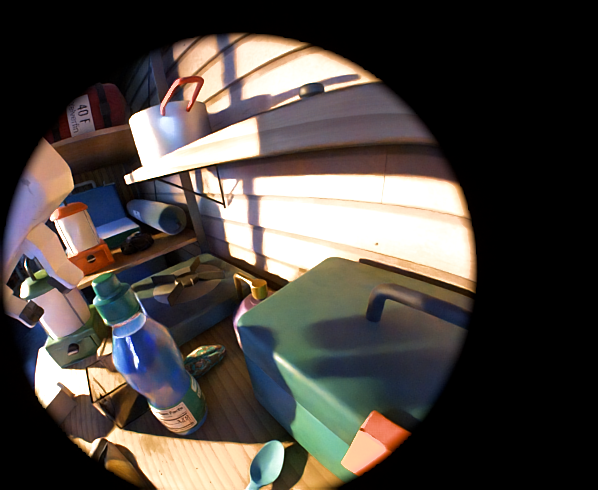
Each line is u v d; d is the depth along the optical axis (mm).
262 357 194
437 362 131
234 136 115
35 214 98
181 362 224
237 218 521
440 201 186
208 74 379
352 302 209
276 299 236
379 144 213
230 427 257
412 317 174
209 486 197
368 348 159
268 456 215
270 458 213
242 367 337
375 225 262
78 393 331
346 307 204
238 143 115
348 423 124
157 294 466
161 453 237
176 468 219
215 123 429
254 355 209
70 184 115
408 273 251
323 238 336
